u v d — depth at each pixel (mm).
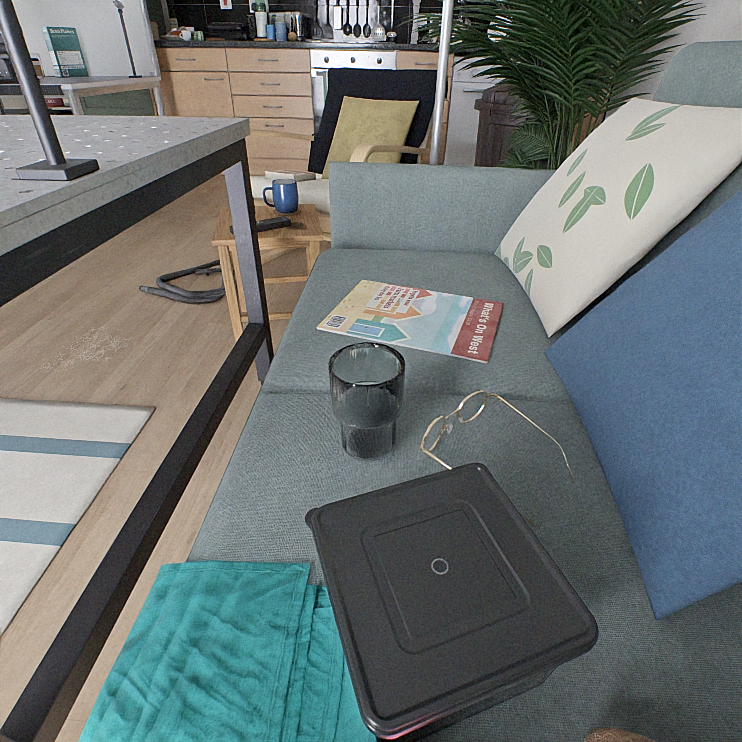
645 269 540
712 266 438
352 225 1083
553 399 614
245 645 338
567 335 622
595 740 264
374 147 1487
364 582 290
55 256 455
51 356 1427
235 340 1441
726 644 344
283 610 359
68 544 884
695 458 361
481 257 1034
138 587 817
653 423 406
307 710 304
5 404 1220
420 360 660
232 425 1182
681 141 616
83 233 493
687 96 746
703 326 407
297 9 3303
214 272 1993
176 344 1500
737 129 567
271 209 1480
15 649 722
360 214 1066
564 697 313
